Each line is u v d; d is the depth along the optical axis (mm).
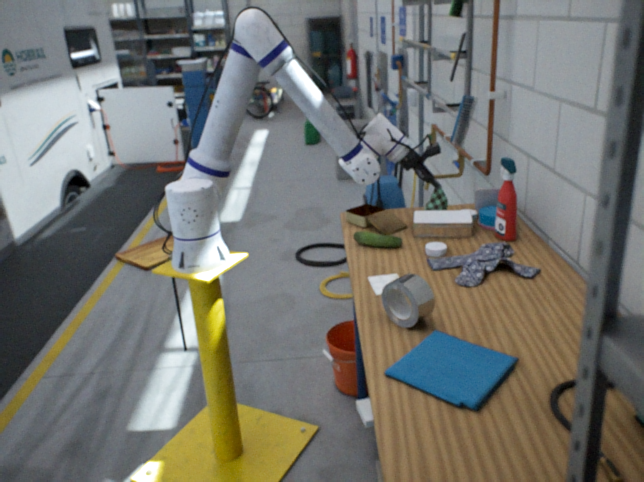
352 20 9613
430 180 2106
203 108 6350
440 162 3528
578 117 1666
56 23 6055
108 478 2286
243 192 5828
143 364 3018
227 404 2225
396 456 1044
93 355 3131
